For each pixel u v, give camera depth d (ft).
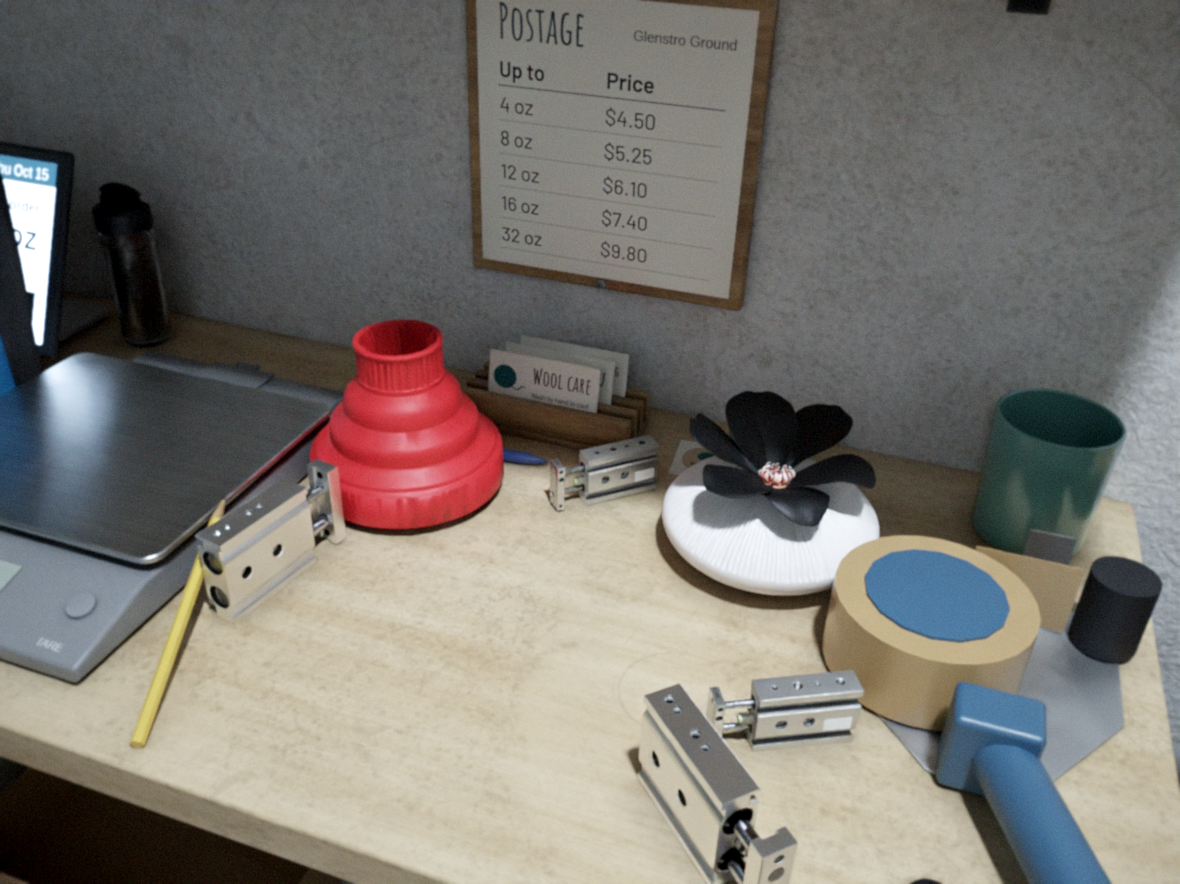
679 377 2.732
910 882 1.566
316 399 2.610
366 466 2.234
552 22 2.343
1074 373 2.375
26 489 2.137
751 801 1.483
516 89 2.449
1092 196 2.182
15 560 2.017
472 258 2.770
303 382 2.851
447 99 2.572
